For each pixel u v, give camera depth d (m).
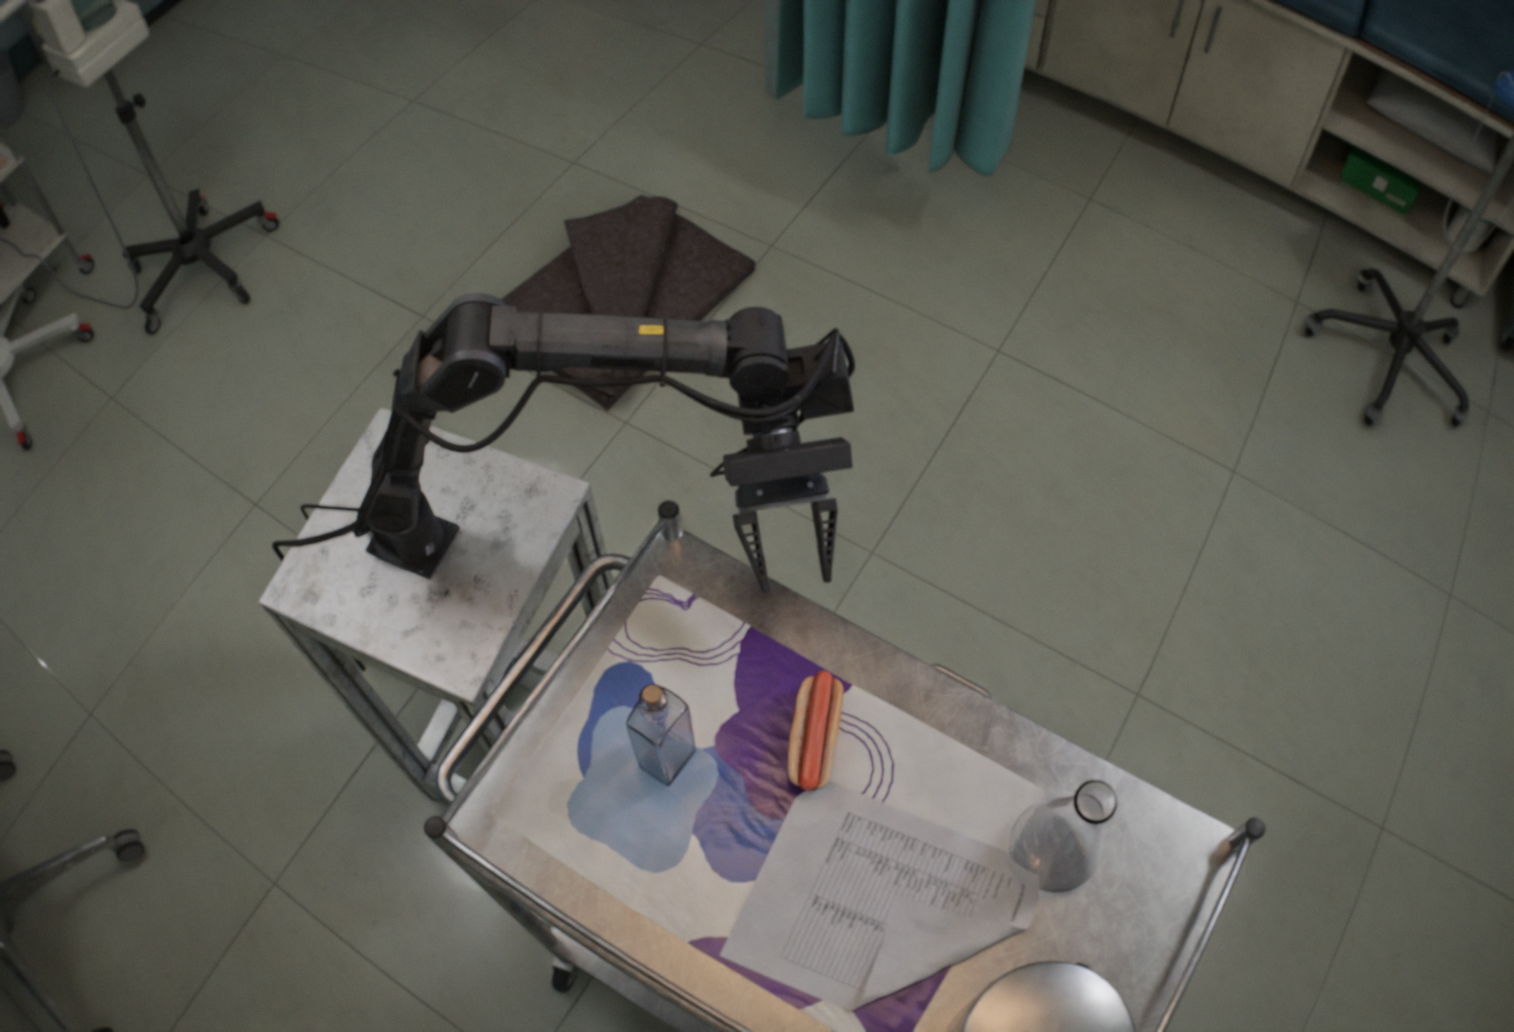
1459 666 2.146
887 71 2.356
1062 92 3.025
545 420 2.475
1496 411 2.482
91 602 2.263
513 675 1.301
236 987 1.865
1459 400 2.397
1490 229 2.636
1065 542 2.313
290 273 2.720
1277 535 2.313
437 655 1.324
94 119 3.127
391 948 1.916
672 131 2.934
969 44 2.184
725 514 2.354
